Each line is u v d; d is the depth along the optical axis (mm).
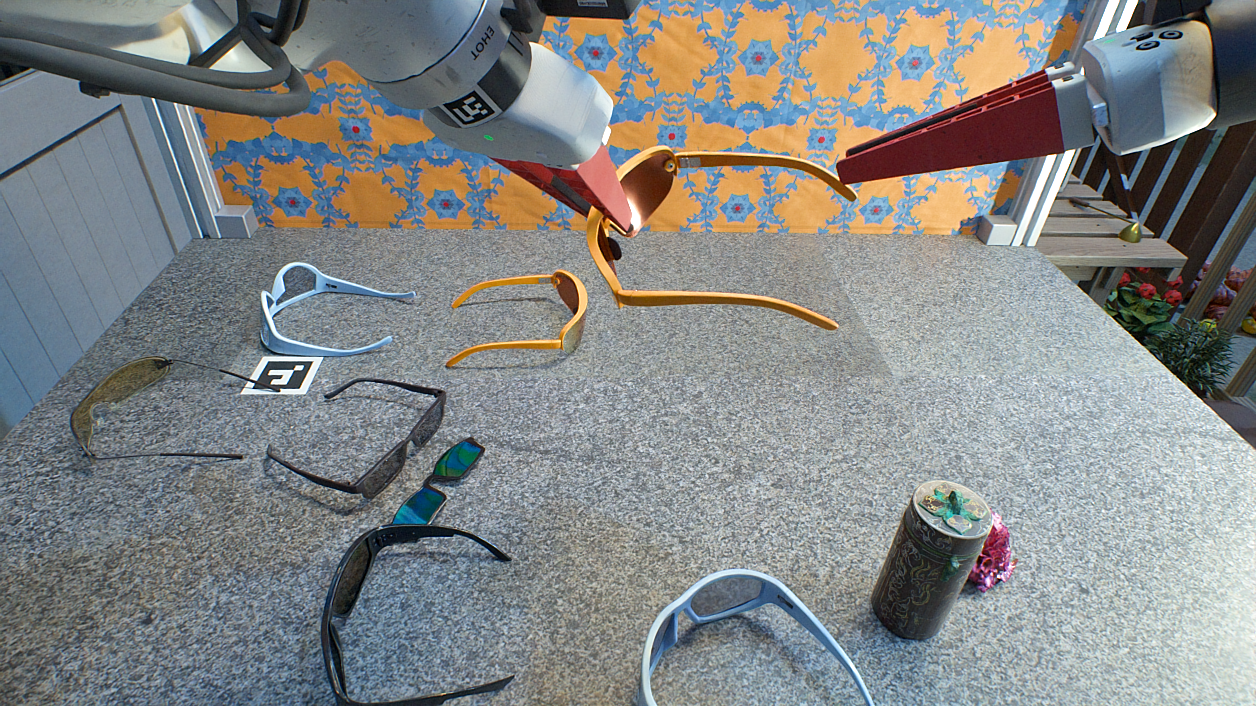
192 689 497
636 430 733
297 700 495
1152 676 539
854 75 980
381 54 283
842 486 683
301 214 1045
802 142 1032
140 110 1806
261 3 253
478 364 810
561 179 416
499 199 1052
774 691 516
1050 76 369
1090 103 321
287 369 786
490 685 495
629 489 667
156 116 911
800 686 520
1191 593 602
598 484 671
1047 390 820
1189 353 1946
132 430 699
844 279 1007
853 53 963
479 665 521
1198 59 303
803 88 986
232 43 252
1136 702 522
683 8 915
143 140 1819
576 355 833
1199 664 549
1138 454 739
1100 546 638
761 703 508
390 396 758
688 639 546
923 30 951
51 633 526
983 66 985
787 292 971
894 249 1089
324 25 266
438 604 560
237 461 673
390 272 964
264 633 534
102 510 619
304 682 505
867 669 533
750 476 688
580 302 832
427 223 1067
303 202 1034
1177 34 304
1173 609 588
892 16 938
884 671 532
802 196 1083
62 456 668
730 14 923
